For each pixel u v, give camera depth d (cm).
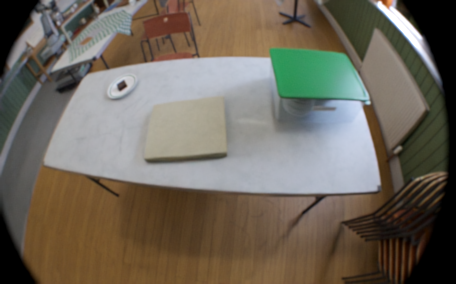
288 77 75.8
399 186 121.1
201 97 98.6
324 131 82.3
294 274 114.2
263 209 140.7
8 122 209.5
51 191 164.4
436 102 75.1
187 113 90.4
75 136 97.8
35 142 206.0
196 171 80.0
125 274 123.1
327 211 132.7
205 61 112.7
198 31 266.5
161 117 91.1
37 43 233.4
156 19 143.9
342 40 230.0
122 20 170.2
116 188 160.3
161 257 129.7
